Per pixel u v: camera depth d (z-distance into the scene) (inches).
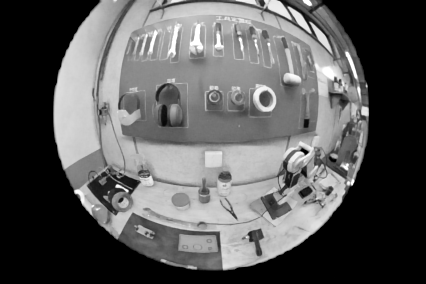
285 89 16.94
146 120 17.25
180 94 15.59
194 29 15.14
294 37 15.06
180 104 17.02
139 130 17.49
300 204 8.05
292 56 15.92
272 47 15.75
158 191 16.46
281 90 16.96
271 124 17.78
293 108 17.48
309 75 16.48
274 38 15.40
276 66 16.32
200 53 15.92
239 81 16.69
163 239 4.25
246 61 16.22
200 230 8.07
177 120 14.54
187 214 11.64
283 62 16.18
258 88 16.88
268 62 16.23
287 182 10.23
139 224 5.47
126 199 8.94
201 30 15.22
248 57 16.11
